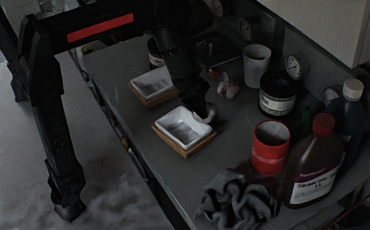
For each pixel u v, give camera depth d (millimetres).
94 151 1061
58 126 755
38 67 645
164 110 1115
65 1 2092
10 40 1075
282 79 1072
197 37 1330
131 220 909
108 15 689
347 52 743
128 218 913
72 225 904
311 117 1067
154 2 732
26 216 924
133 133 1061
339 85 933
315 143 760
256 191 875
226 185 885
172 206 1652
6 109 1194
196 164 979
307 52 1010
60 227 901
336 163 799
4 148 1081
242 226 828
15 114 1176
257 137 954
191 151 967
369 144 982
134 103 1141
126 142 1630
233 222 855
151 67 1235
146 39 1359
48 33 626
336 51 770
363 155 965
